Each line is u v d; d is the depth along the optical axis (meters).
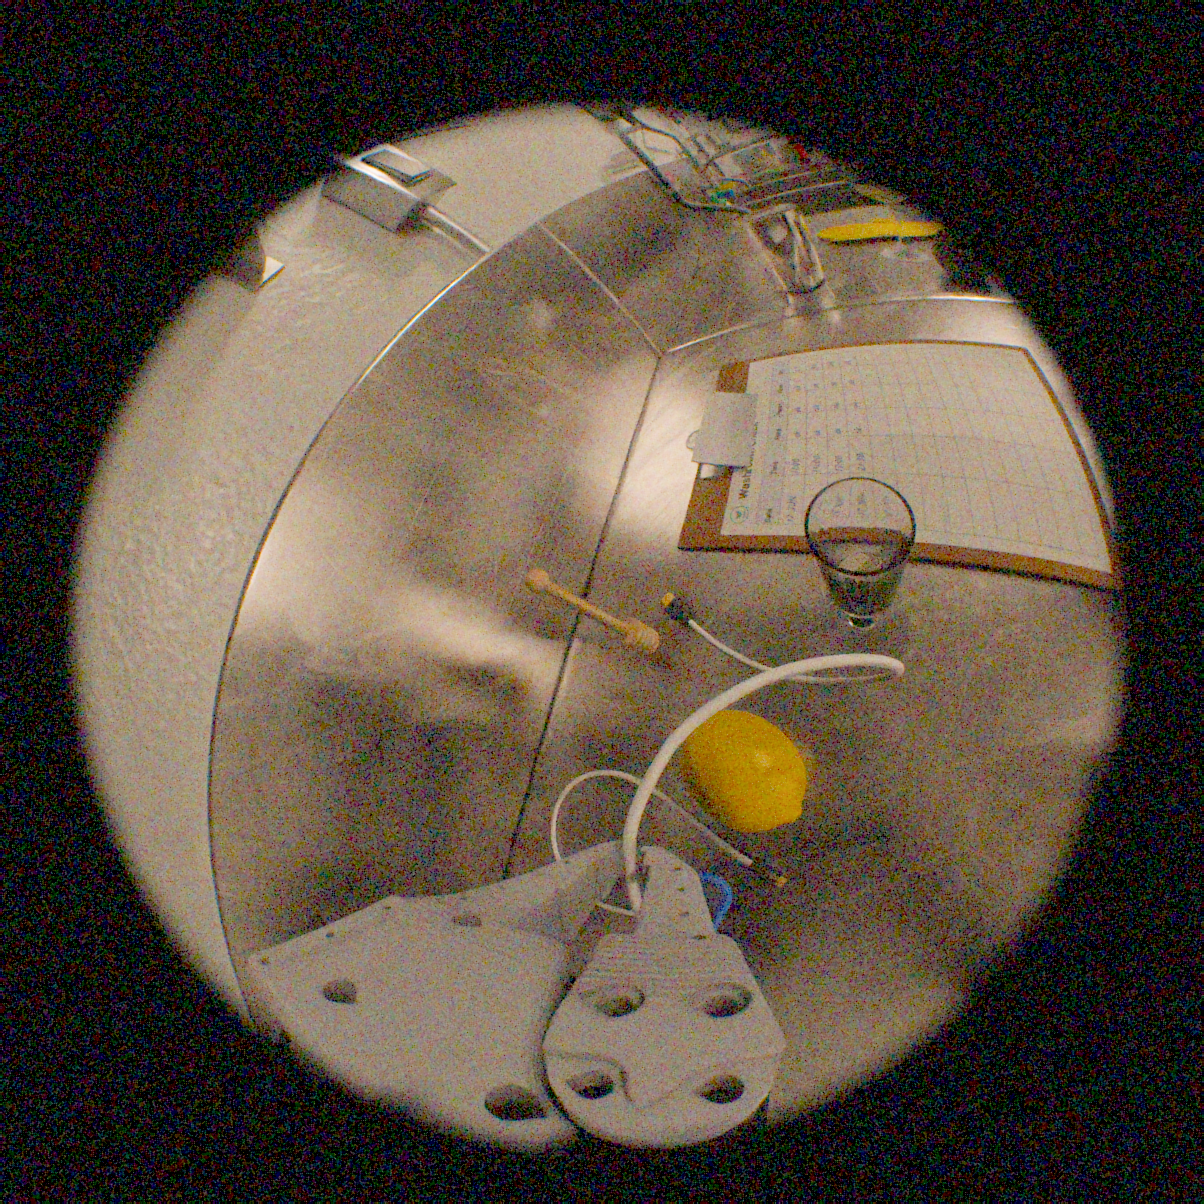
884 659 0.089
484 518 0.228
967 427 0.121
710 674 0.211
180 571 0.113
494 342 0.208
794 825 0.148
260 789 0.125
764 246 0.223
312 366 0.152
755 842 0.158
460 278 0.172
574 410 0.276
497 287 0.196
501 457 0.231
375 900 0.171
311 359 0.149
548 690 0.283
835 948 0.104
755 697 0.188
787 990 0.105
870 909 0.103
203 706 0.128
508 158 0.176
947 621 0.125
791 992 0.103
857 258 0.213
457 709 0.224
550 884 0.065
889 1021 0.058
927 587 0.137
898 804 0.117
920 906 0.087
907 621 0.141
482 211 0.196
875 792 0.128
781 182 0.468
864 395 0.179
